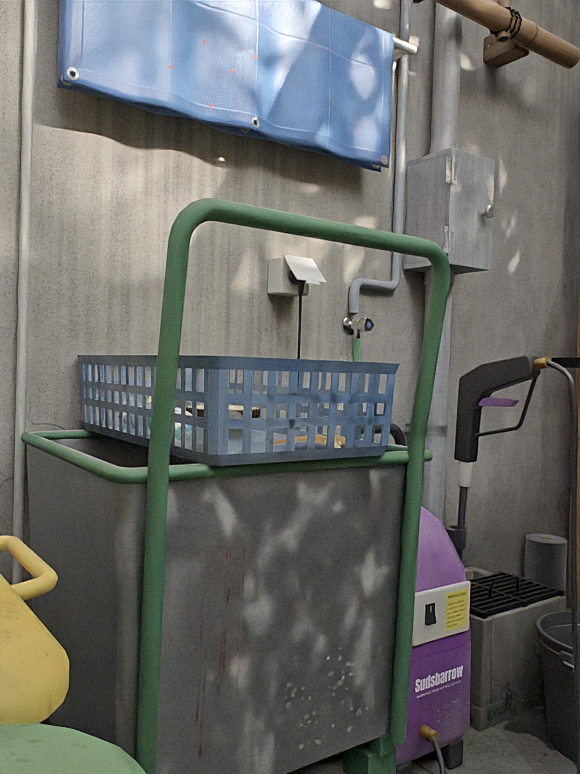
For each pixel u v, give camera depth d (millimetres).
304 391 1117
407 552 984
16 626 321
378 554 975
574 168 2019
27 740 221
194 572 802
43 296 1142
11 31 1097
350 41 1416
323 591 921
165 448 741
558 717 1332
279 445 988
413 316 1652
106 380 1057
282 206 1416
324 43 1365
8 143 1101
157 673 758
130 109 1217
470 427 1329
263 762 886
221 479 813
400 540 999
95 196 1187
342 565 937
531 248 1913
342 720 962
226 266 1344
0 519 1116
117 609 764
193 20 1208
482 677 1405
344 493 928
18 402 1108
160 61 1163
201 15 1218
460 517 1356
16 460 1111
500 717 1444
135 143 1225
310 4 1346
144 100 1156
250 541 845
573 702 1295
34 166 1125
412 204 1600
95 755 218
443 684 1231
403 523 991
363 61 1435
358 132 1440
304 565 898
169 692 796
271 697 885
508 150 1838
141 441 953
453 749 1269
